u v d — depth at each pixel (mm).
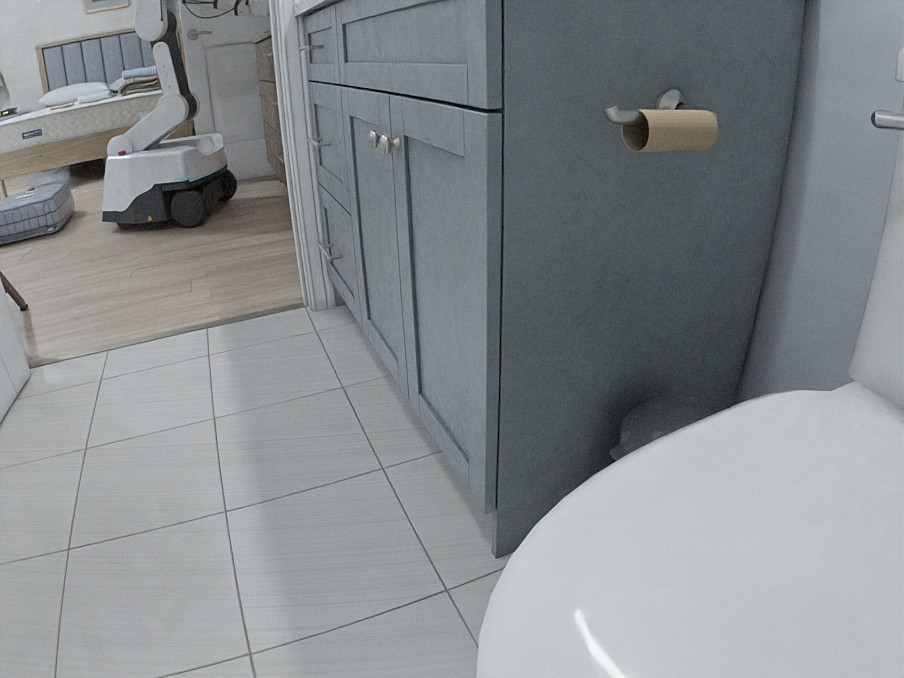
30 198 2539
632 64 575
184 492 981
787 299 829
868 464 368
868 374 536
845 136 665
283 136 1441
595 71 560
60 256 2257
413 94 702
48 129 3424
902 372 495
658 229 696
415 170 775
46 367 1386
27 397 1254
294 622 748
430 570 838
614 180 633
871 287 522
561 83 551
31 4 4338
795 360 836
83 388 1293
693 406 740
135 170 2352
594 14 530
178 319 1636
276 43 1323
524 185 586
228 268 2003
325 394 1274
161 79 2322
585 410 784
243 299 1752
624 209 658
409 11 669
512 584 312
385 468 1056
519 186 584
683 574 302
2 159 3322
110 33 4796
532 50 522
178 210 2448
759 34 630
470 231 632
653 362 805
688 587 293
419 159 751
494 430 727
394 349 1097
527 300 654
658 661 254
